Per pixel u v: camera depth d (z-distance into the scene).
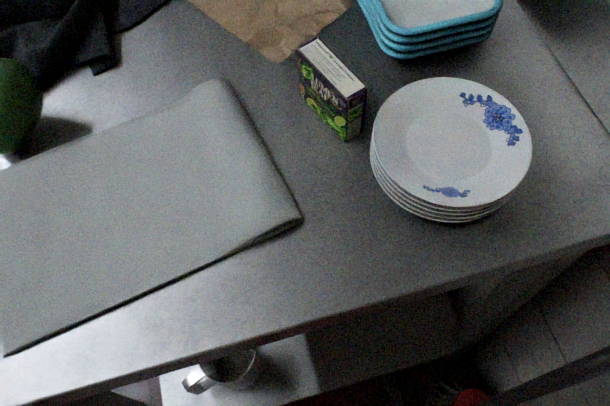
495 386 1.061
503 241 0.475
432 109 0.503
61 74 0.592
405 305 1.109
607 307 0.626
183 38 0.614
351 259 0.470
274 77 0.580
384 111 0.491
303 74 0.523
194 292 0.459
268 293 0.457
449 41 0.560
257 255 0.475
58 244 0.480
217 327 0.444
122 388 1.234
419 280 0.459
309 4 0.634
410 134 0.490
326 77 0.483
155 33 0.619
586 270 0.649
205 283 0.463
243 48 0.603
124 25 0.623
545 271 0.637
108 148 0.529
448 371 1.231
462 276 0.460
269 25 0.619
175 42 0.611
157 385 1.235
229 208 0.487
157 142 0.532
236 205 0.486
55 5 0.595
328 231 0.485
